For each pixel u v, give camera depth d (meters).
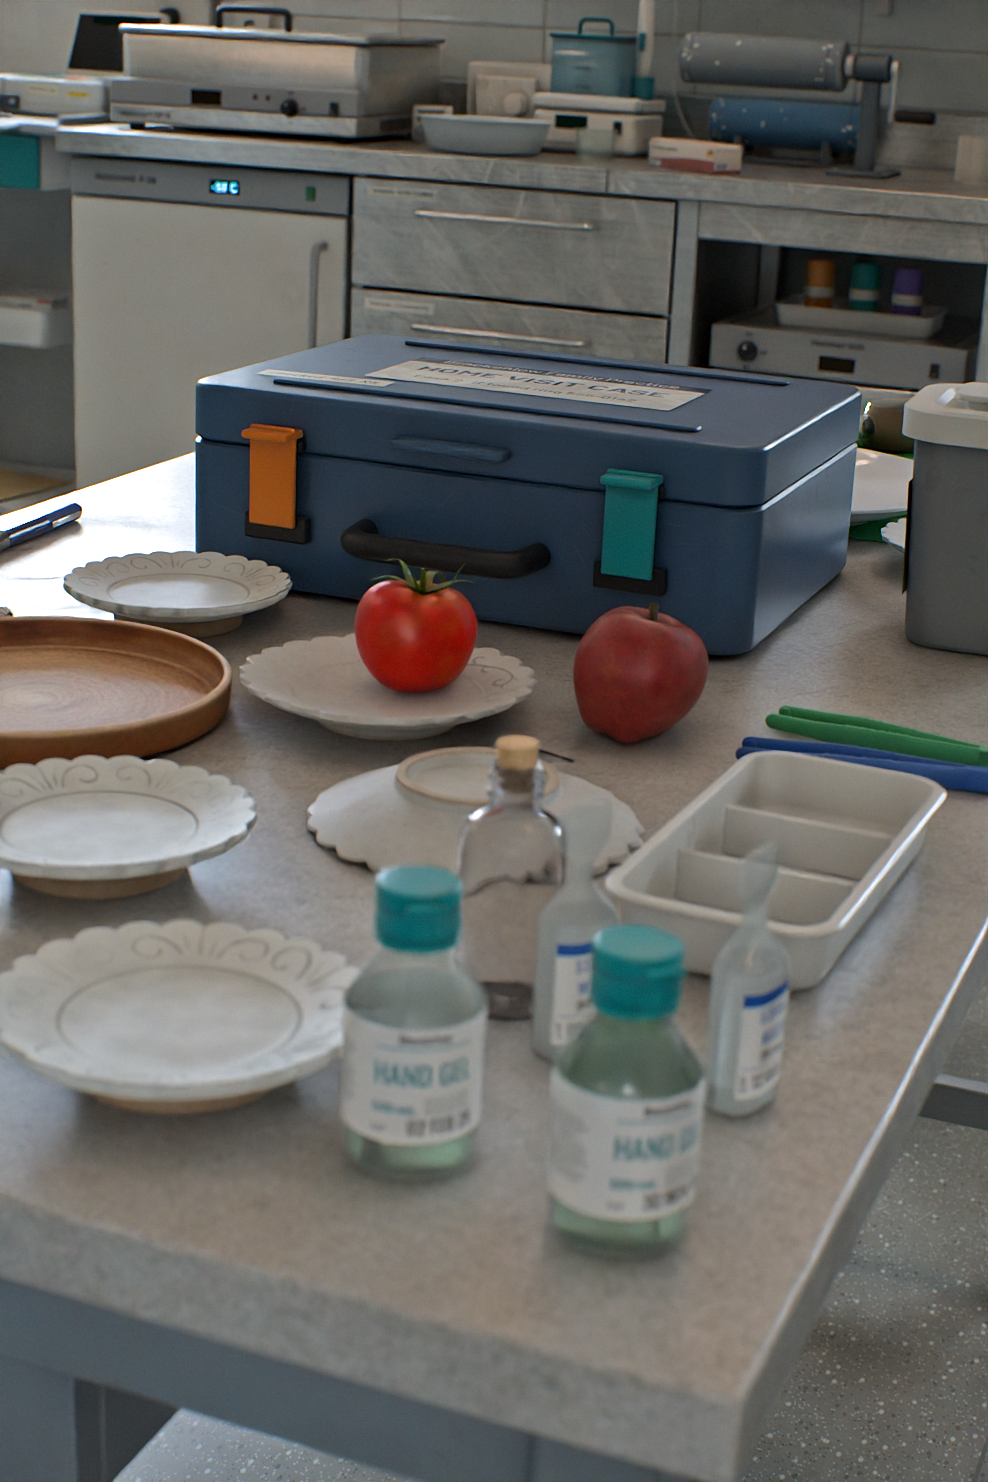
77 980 0.764
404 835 0.930
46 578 1.347
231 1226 0.653
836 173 3.624
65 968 0.768
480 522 1.267
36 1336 0.726
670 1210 0.642
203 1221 0.655
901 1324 2.033
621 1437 0.600
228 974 0.779
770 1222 0.669
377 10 4.233
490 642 1.258
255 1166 0.687
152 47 3.929
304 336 3.852
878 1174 0.734
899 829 0.981
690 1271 0.641
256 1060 0.716
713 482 1.206
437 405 1.277
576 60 4.112
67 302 4.486
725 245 3.806
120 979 0.772
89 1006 0.751
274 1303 0.633
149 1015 0.748
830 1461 1.834
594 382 1.377
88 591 1.239
